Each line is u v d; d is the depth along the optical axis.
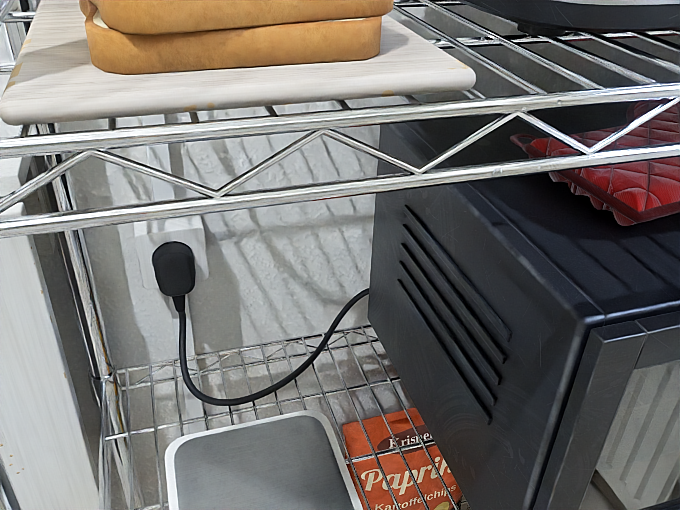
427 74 0.208
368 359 0.817
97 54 0.195
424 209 0.517
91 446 0.755
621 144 0.471
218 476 0.526
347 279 0.735
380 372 0.837
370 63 0.213
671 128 0.502
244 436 0.562
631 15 0.267
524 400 0.406
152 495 0.833
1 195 0.489
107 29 0.191
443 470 0.793
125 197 0.600
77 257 0.568
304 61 0.209
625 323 0.341
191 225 0.595
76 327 0.661
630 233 0.415
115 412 0.678
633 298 0.354
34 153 0.175
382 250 0.632
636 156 0.242
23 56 0.210
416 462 0.770
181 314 0.624
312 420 0.580
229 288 0.692
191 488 0.516
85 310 0.598
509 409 0.426
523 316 0.393
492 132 0.557
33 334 0.534
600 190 0.428
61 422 0.589
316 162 0.641
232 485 0.519
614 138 0.236
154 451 0.791
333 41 0.209
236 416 0.801
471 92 0.217
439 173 0.220
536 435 0.398
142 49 0.192
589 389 0.347
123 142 0.180
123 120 0.561
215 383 0.761
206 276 0.625
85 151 0.180
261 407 0.629
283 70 0.204
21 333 0.531
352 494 0.517
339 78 0.200
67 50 0.217
